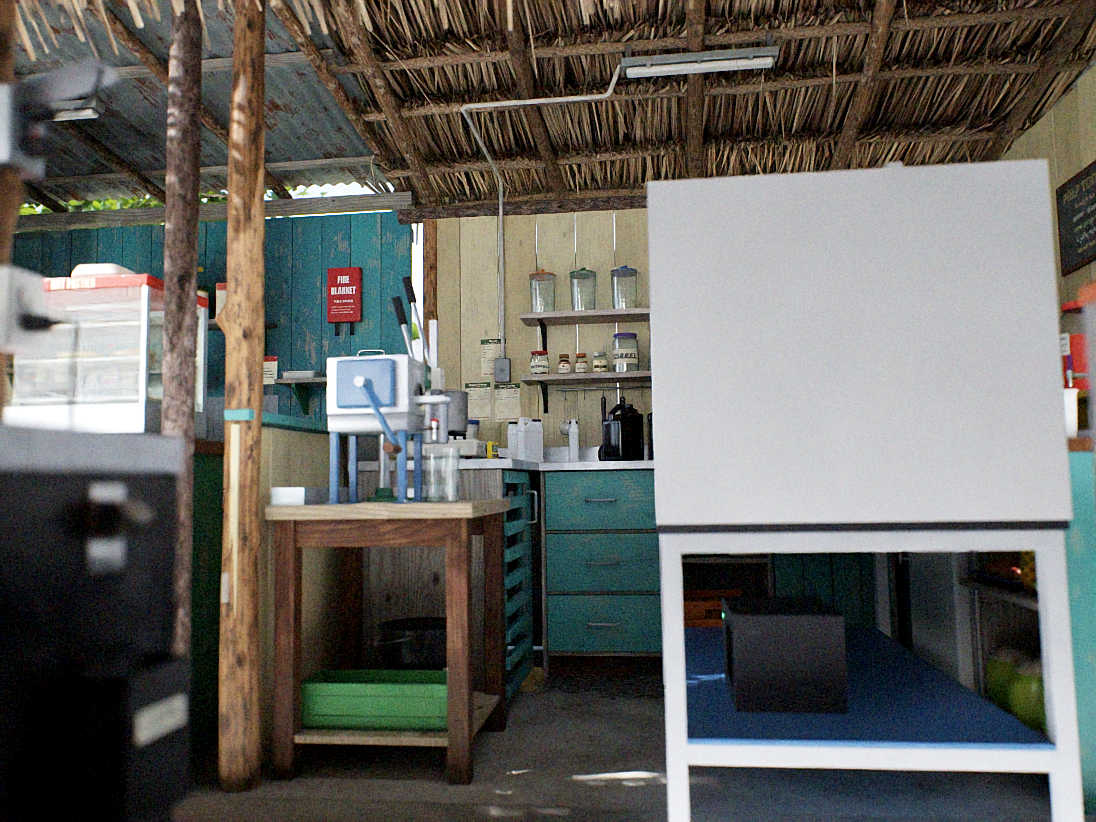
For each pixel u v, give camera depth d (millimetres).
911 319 1961
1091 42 3647
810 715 2133
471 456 3180
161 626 1125
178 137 2472
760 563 3876
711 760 1945
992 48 3594
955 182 1975
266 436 2591
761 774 2401
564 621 3653
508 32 3383
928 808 2134
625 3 3428
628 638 3613
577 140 4276
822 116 4093
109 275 2642
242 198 2476
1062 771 1859
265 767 2534
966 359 1939
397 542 2446
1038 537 1905
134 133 4234
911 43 3603
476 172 4486
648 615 3611
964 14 3381
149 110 4050
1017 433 1913
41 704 906
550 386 4368
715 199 2036
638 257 4365
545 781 2374
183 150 2471
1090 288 1205
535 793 2283
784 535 1968
